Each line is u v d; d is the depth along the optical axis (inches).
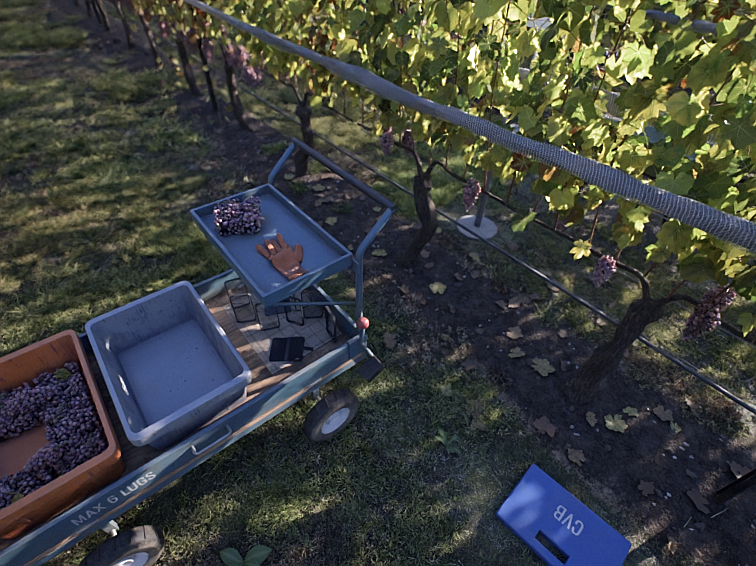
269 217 61.52
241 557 56.20
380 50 73.98
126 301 90.75
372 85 69.15
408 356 82.54
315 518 60.46
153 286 94.38
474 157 146.14
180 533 58.56
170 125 159.06
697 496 63.43
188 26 125.67
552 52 50.39
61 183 125.95
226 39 114.85
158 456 48.76
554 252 108.36
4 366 54.16
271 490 62.84
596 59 46.75
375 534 59.15
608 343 67.00
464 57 60.93
